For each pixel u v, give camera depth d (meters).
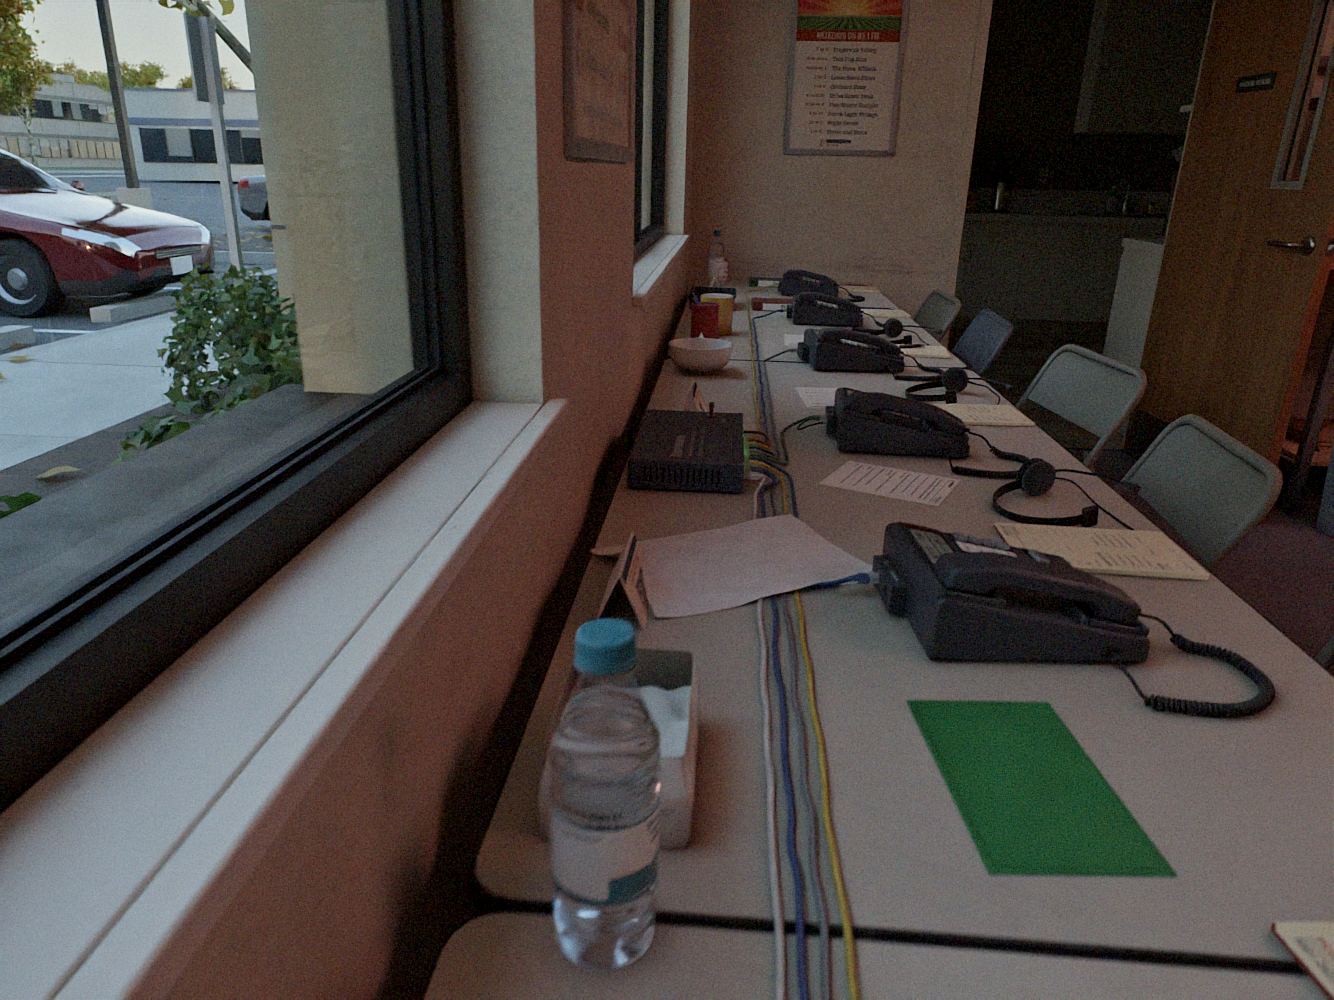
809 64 3.771
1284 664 0.899
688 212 3.815
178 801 0.356
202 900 0.312
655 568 1.082
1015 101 7.353
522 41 0.848
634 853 0.512
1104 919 0.585
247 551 0.521
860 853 0.637
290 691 0.431
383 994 0.564
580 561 1.287
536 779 0.706
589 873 0.512
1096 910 0.592
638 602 0.950
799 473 1.437
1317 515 3.469
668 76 3.308
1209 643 0.937
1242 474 1.576
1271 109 3.248
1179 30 6.827
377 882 0.545
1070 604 0.900
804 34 3.735
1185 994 0.532
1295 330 3.127
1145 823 0.673
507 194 0.896
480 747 0.774
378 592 0.532
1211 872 0.626
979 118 7.417
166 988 0.292
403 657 0.571
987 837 0.653
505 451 0.808
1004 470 1.474
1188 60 6.890
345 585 0.540
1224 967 0.550
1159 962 0.553
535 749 0.742
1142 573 1.088
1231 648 0.928
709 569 1.083
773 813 0.667
